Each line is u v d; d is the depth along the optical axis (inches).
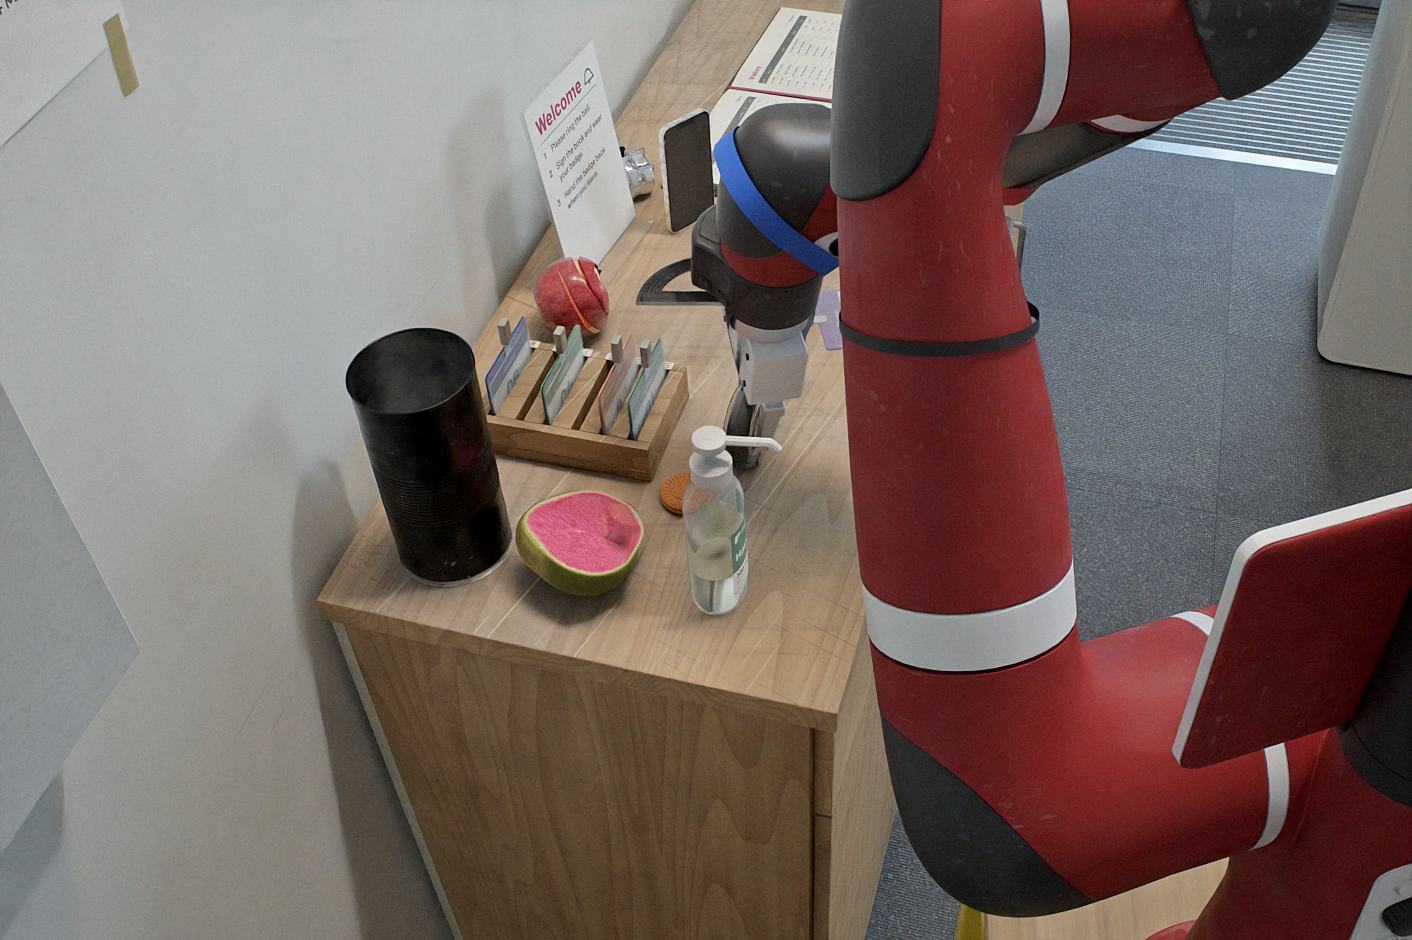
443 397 46.49
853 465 26.93
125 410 36.75
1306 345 108.07
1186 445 101.06
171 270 37.63
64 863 37.16
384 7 45.95
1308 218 119.71
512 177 58.34
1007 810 27.49
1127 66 23.66
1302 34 24.07
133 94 34.83
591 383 51.76
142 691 39.49
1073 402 104.85
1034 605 26.34
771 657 44.51
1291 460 99.43
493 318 57.28
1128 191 123.66
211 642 42.54
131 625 38.51
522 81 57.61
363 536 49.11
